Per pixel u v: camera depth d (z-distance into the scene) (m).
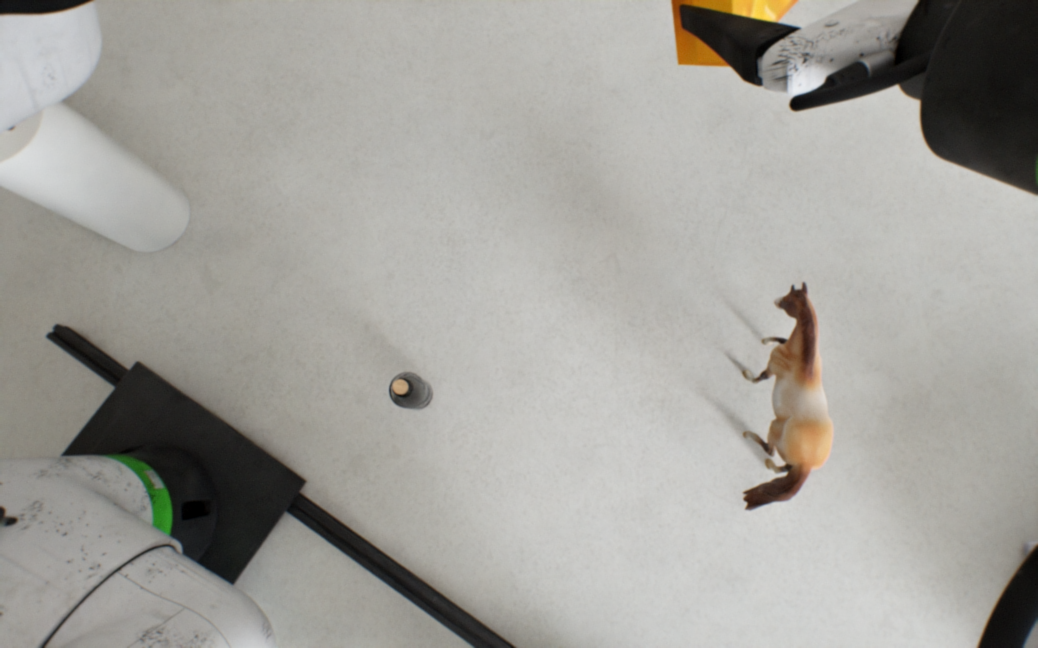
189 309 0.681
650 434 0.652
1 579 0.362
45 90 0.260
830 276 0.693
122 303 0.683
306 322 0.678
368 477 0.640
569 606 0.612
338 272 0.692
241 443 0.622
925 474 0.643
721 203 0.713
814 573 0.620
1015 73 0.188
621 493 0.638
